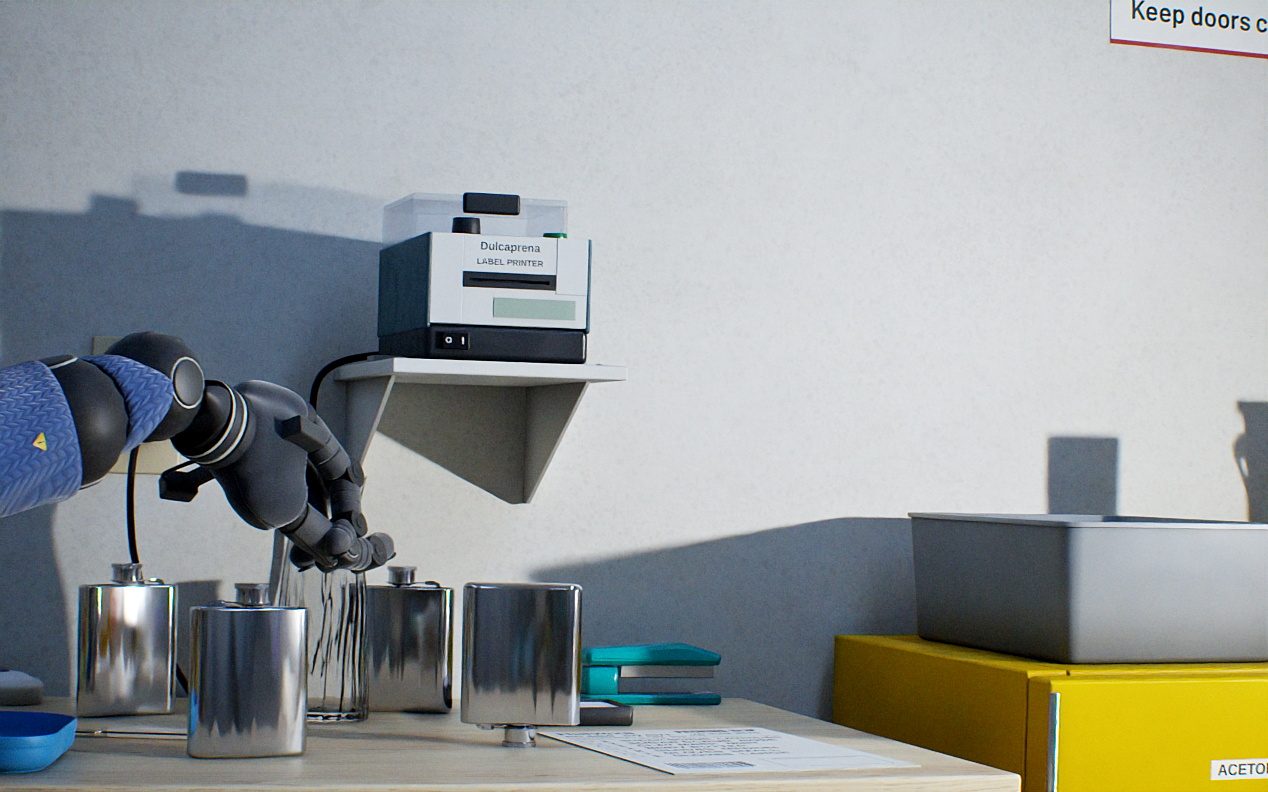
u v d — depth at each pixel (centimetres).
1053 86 250.5
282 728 179.0
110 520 221.6
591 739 196.2
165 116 223.9
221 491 224.7
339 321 228.3
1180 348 254.1
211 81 225.2
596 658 226.2
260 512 178.1
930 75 246.4
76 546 220.7
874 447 243.7
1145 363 252.8
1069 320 250.3
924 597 233.9
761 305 240.5
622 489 236.0
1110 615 207.4
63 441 157.3
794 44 242.2
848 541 242.7
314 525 182.5
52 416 156.7
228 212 225.4
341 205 228.6
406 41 230.7
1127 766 197.8
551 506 233.9
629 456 236.2
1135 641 208.3
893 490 244.2
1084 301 250.9
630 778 173.0
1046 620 209.6
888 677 226.7
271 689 178.5
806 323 241.9
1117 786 197.5
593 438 235.2
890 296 244.6
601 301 235.8
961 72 247.4
